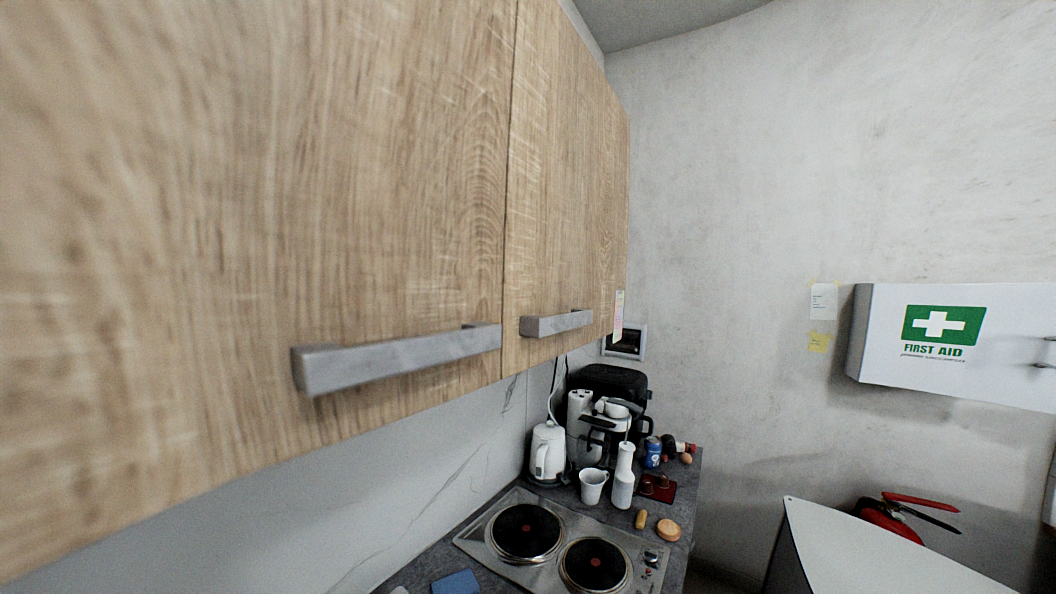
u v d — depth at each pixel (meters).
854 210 0.855
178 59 0.101
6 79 0.084
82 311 0.090
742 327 1.118
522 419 0.930
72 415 0.091
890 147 0.792
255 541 0.326
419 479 0.587
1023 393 0.644
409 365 0.190
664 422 1.318
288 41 0.126
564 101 0.396
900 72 0.778
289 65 0.127
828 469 0.932
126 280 0.094
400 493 0.544
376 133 0.178
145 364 0.099
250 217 0.124
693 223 1.199
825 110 0.872
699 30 1.076
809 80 0.888
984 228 0.719
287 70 0.127
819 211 0.922
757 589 1.066
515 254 0.330
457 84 0.231
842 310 0.901
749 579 1.083
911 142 0.770
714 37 1.047
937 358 0.692
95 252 0.090
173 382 0.104
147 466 0.102
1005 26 0.714
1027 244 0.696
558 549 0.618
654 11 1.020
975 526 0.771
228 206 0.115
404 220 0.207
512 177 0.312
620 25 1.119
